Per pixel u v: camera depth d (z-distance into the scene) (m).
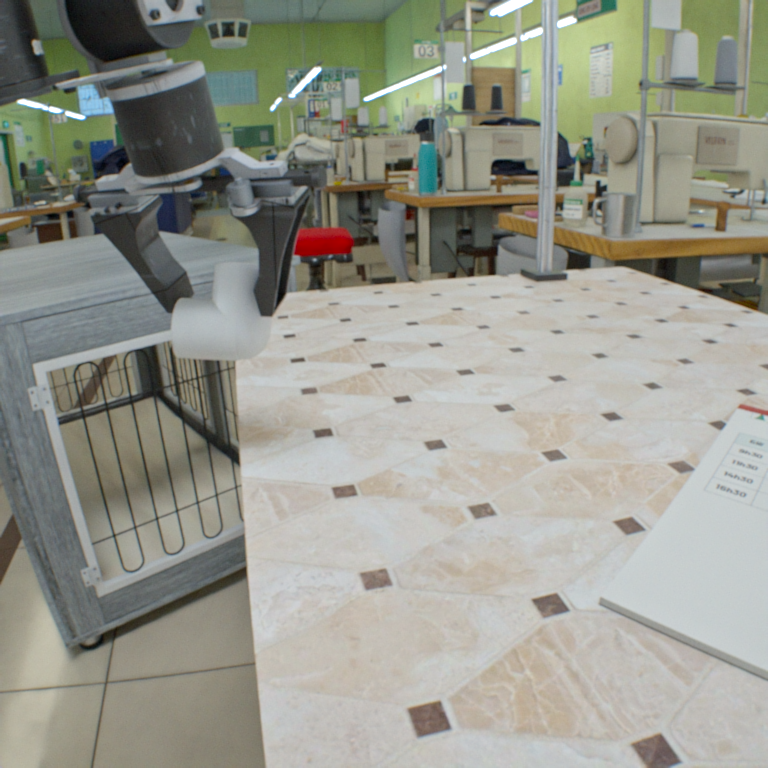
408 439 0.448
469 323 0.731
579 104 7.358
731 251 1.193
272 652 0.255
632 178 1.339
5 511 1.590
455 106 11.542
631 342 0.642
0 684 1.006
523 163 3.985
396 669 0.244
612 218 1.157
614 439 0.431
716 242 1.176
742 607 0.251
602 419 0.464
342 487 0.388
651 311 0.759
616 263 1.274
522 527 0.337
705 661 0.231
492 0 4.254
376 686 0.235
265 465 0.418
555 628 0.260
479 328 0.710
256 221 0.332
